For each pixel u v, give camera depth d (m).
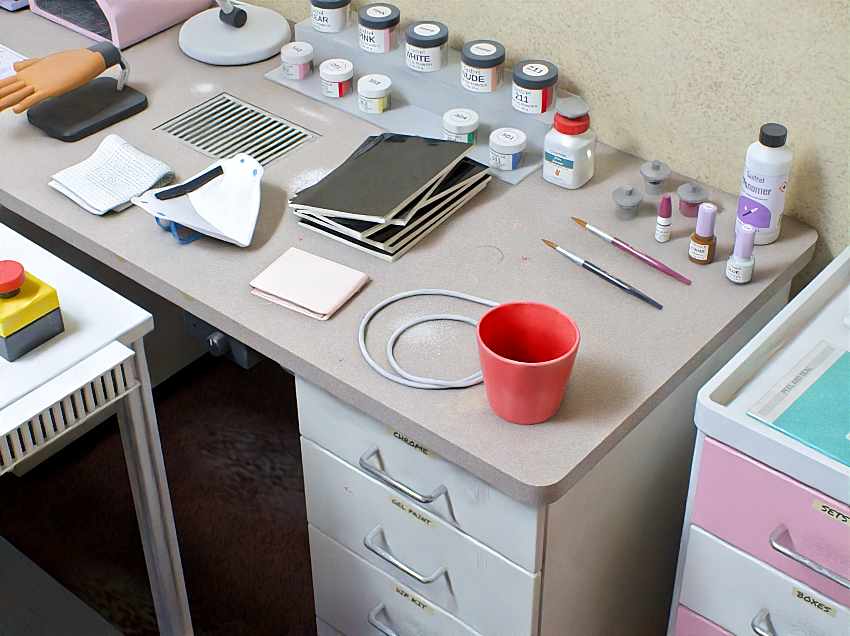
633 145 1.884
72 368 1.378
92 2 2.255
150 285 1.702
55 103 1.989
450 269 1.687
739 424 1.409
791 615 1.500
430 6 2.007
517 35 1.925
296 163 1.882
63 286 1.480
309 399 1.635
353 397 1.527
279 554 2.340
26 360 1.383
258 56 2.102
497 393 1.445
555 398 1.448
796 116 1.693
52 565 2.325
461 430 1.461
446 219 1.772
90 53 1.943
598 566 1.644
